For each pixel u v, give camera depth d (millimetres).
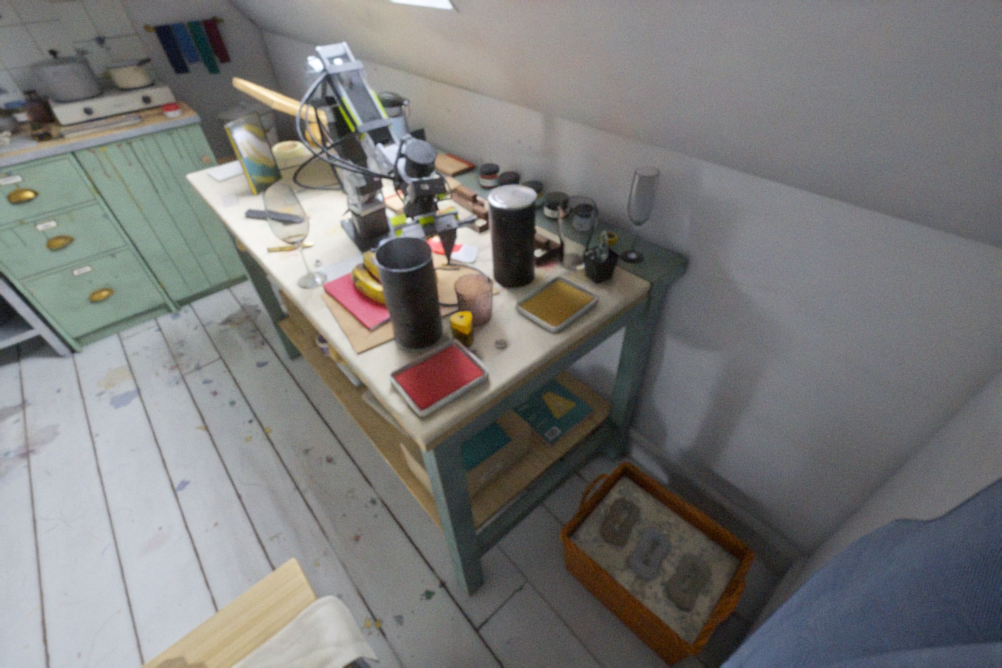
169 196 2160
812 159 774
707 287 1130
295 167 1609
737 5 593
